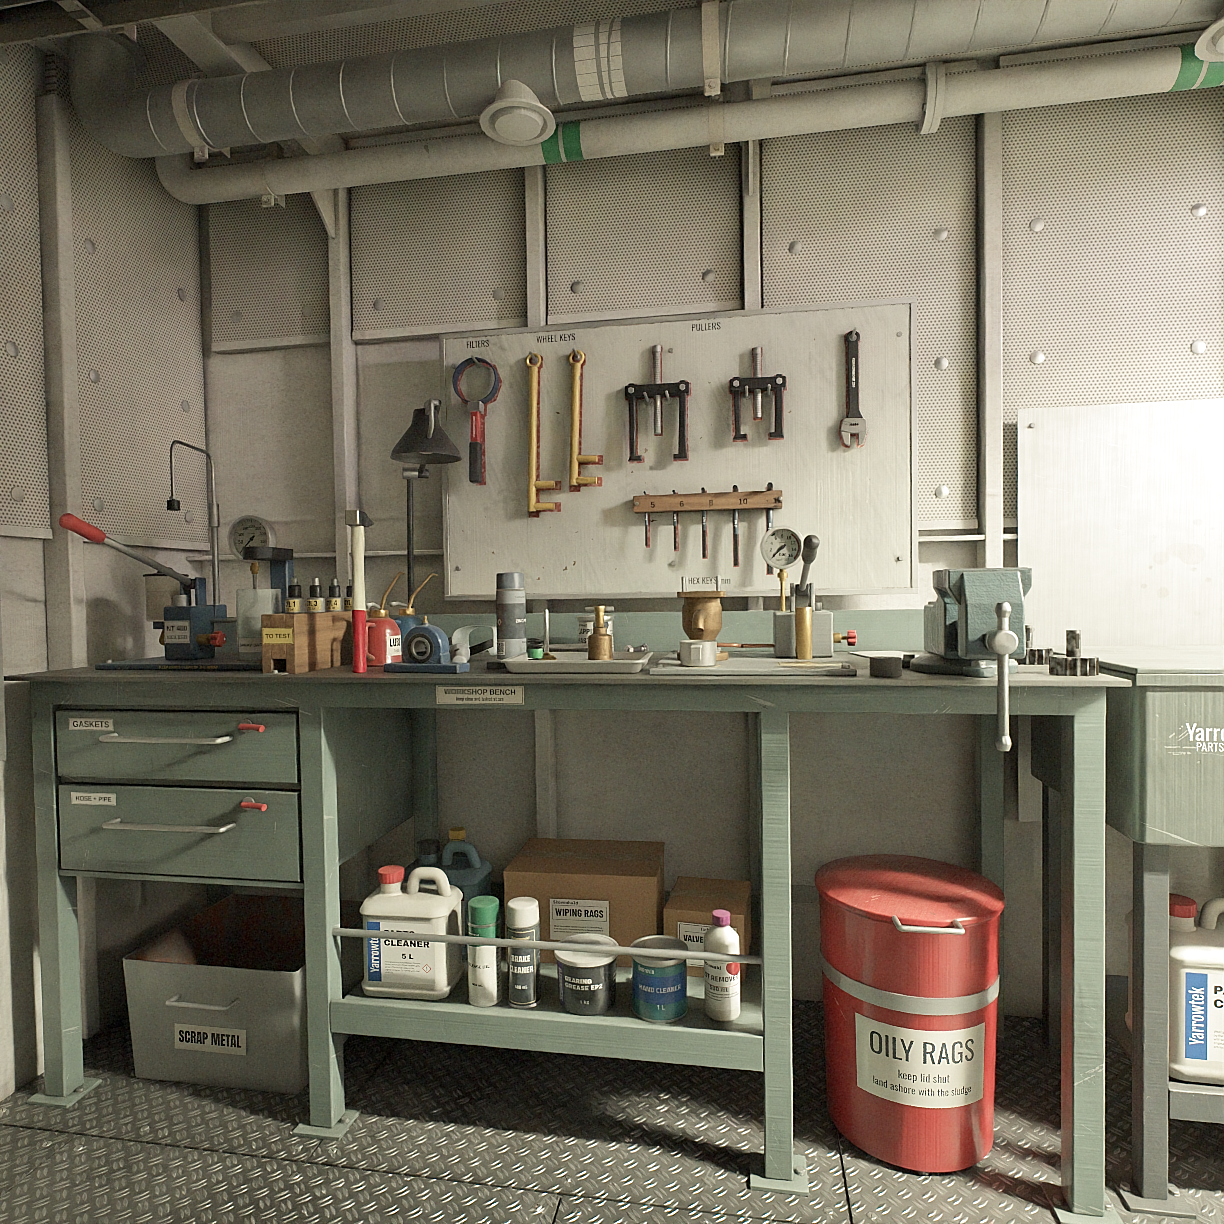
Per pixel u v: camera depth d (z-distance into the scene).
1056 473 1.792
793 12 1.408
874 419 1.830
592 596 1.959
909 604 1.927
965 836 1.921
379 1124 1.552
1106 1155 1.437
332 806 1.541
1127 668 1.302
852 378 1.819
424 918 1.547
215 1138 1.519
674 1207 1.333
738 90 1.748
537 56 1.495
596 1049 1.429
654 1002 1.465
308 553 2.138
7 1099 1.648
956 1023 1.374
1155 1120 1.317
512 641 1.715
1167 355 1.784
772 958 1.368
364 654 1.538
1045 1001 1.752
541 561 1.983
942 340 1.868
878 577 1.839
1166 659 1.404
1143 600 1.768
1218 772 1.262
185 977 1.670
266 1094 1.651
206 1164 1.450
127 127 1.666
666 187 1.972
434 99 1.562
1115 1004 1.622
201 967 1.661
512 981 1.529
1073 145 1.805
